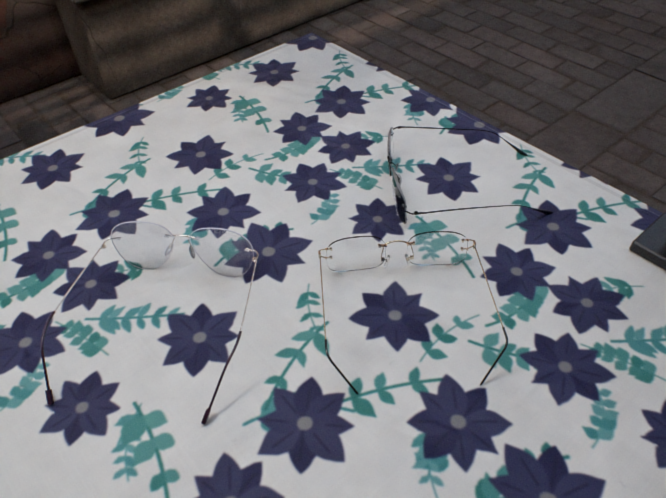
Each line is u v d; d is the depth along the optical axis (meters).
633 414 0.410
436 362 0.444
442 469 0.386
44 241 0.549
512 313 0.475
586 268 0.507
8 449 0.404
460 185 0.591
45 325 0.437
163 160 0.633
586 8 2.533
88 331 0.473
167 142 0.657
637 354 0.445
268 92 0.727
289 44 0.815
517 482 0.379
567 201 0.569
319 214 0.565
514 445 0.396
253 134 0.663
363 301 0.488
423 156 0.626
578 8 2.535
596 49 2.276
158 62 2.136
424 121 0.673
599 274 0.502
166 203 0.583
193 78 2.193
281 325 0.473
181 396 0.429
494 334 0.461
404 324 0.470
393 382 0.433
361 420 0.412
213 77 0.756
